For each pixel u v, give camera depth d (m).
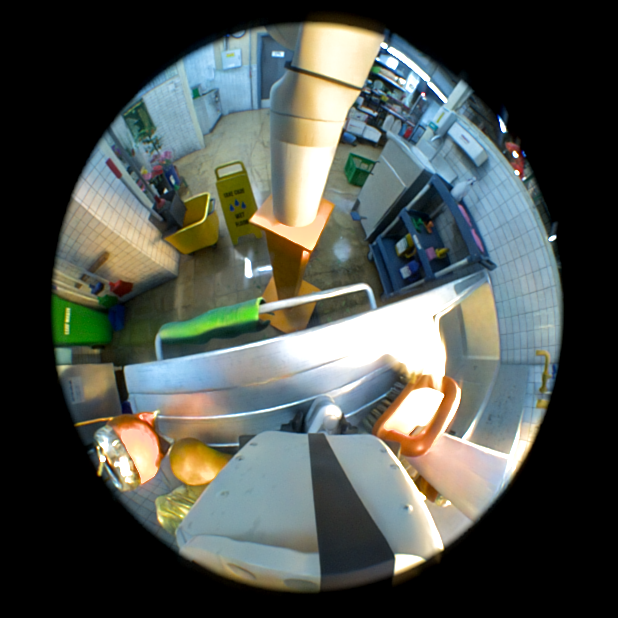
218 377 0.149
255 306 0.203
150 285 0.803
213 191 1.121
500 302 0.352
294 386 0.167
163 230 0.593
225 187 0.631
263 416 0.150
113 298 0.523
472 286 0.301
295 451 0.060
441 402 0.106
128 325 0.715
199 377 0.143
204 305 0.929
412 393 0.144
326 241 1.194
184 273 0.934
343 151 1.646
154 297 0.838
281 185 0.161
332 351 0.179
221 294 0.968
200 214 0.855
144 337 0.755
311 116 0.072
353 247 1.233
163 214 0.499
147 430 0.070
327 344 0.180
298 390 0.167
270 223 0.235
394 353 0.198
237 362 0.157
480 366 0.410
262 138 1.447
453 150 0.324
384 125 1.465
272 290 1.025
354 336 0.187
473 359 0.503
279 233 0.234
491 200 0.254
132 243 0.399
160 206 0.479
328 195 1.323
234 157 1.272
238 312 0.197
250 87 1.154
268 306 0.215
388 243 1.012
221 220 1.074
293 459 0.051
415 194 0.659
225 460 0.104
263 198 1.185
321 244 1.180
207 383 0.144
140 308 0.783
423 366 0.160
